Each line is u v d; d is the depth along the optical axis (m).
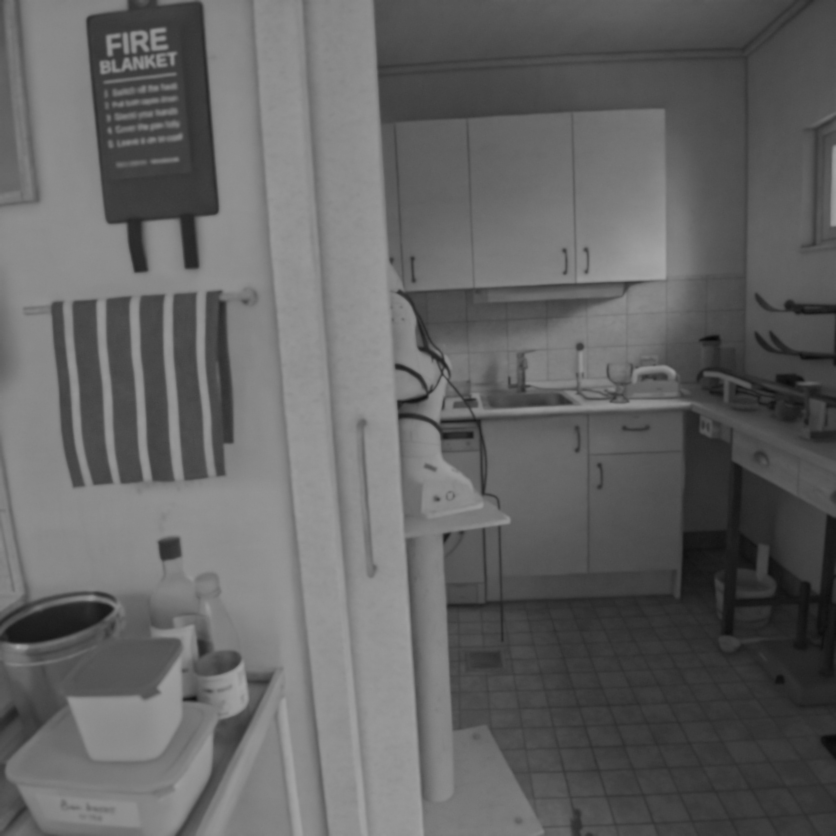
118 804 0.635
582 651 2.353
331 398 0.949
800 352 2.271
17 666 0.759
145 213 0.861
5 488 0.955
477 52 2.763
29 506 0.963
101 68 0.810
